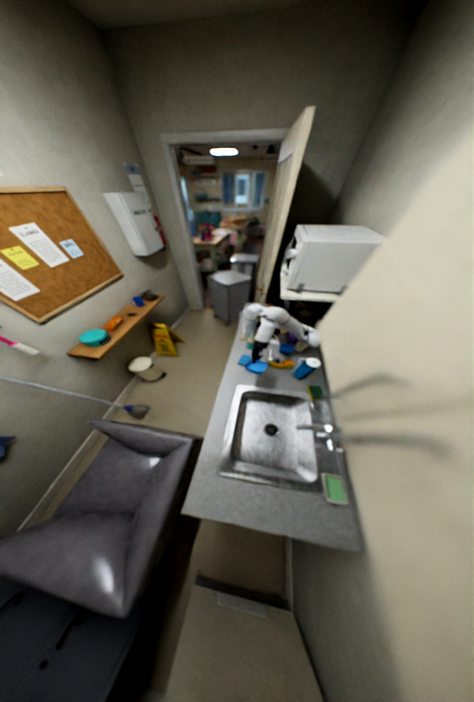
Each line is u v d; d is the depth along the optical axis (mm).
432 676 138
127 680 657
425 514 164
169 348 2070
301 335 758
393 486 200
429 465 169
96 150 1040
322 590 668
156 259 1819
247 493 605
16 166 743
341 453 694
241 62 965
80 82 900
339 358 372
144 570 589
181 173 5828
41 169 821
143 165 1407
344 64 928
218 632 673
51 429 1108
